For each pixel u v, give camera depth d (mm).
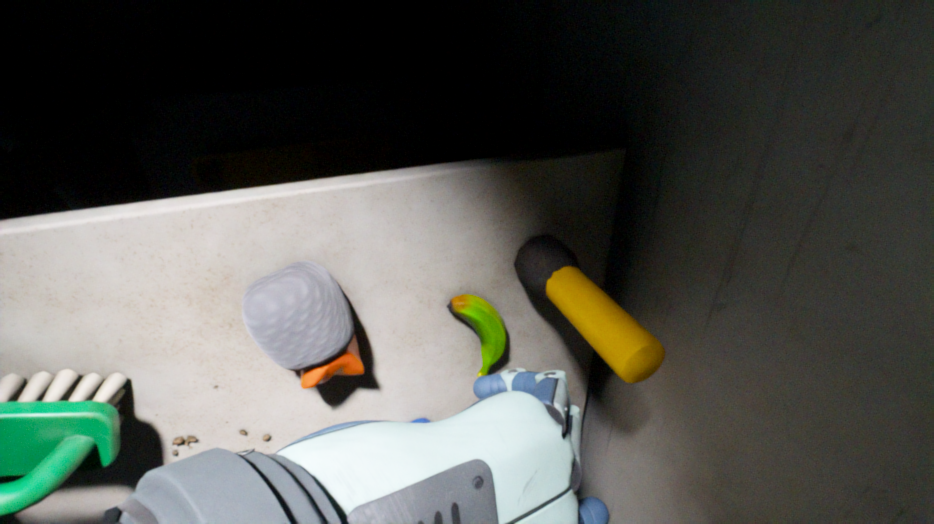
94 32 853
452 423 123
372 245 328
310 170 906
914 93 196
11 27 812
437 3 837
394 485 102
